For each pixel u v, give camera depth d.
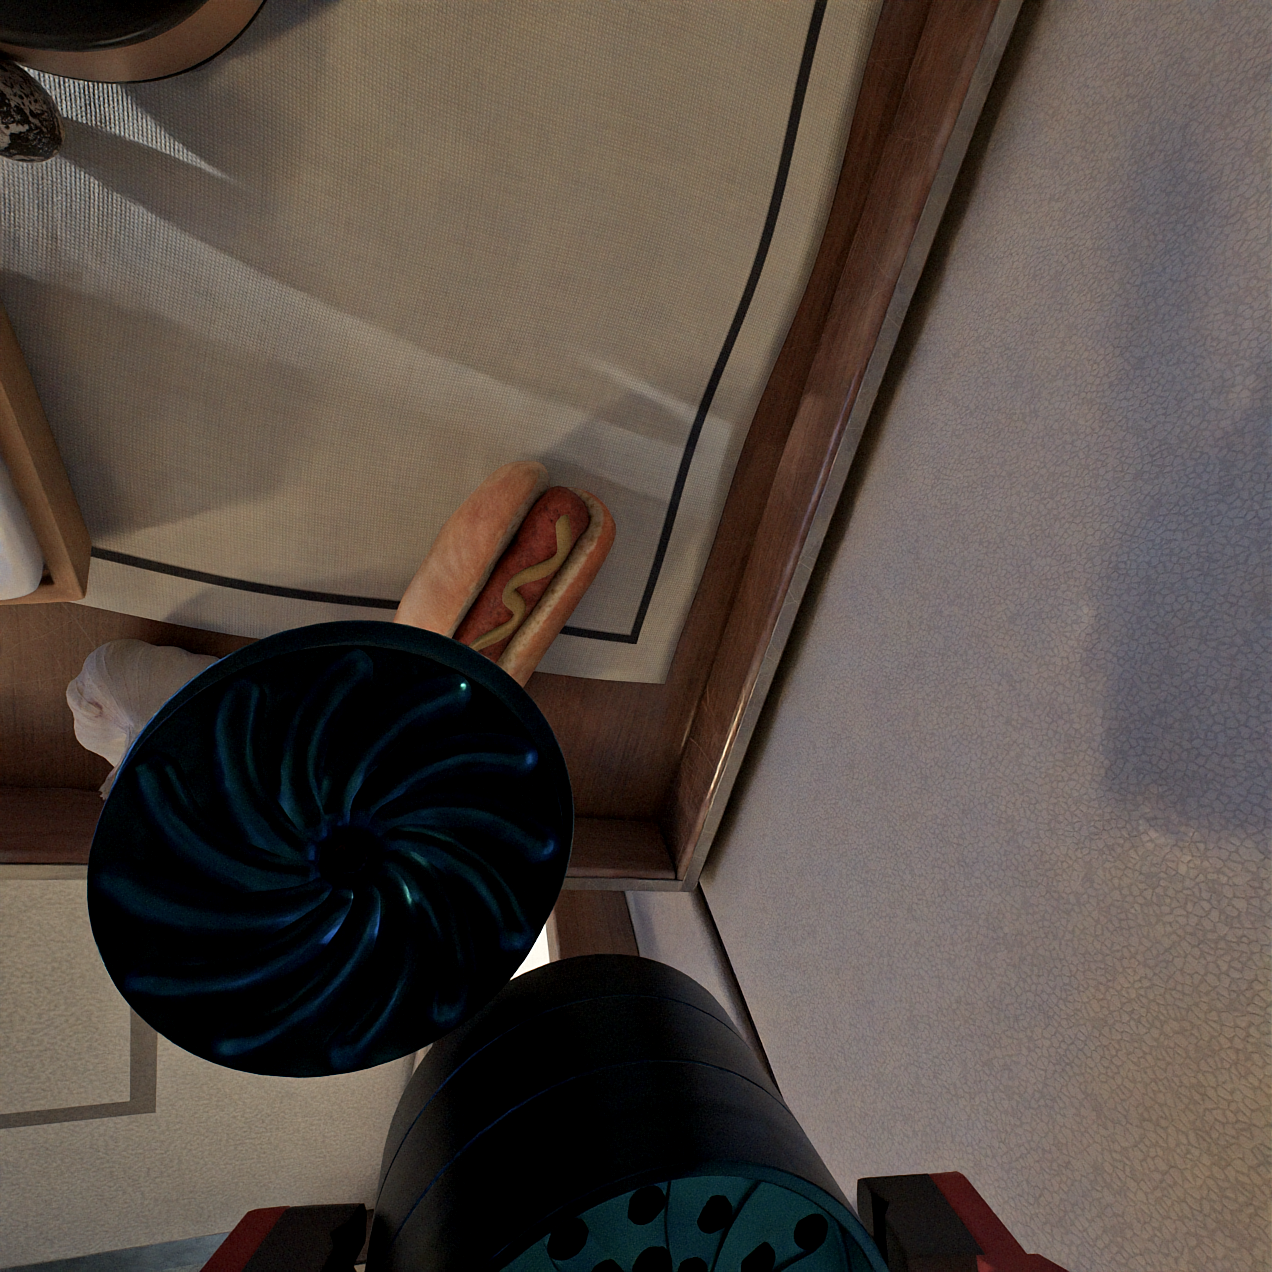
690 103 0.248
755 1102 0.084
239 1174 1.707
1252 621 0.141
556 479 0.294
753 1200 0.082
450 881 0.092
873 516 0.273
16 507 0.216
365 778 0.090
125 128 0.216
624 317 0.273
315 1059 0.088
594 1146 0.072
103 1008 1.403
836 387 0.274
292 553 0.281
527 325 0.266
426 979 0.091
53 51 0.182
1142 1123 0.147
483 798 0.096
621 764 0.368
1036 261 0.211
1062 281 0.200
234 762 0.087
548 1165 0.071
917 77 0.252
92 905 0.080
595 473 0.297
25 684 0.278
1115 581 0.170
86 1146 1.547
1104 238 0.189
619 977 0.104
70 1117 1.501
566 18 0.230
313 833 0.089
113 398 0.244
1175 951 0.145
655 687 0.352
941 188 0.238
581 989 0.100
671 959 0.397
